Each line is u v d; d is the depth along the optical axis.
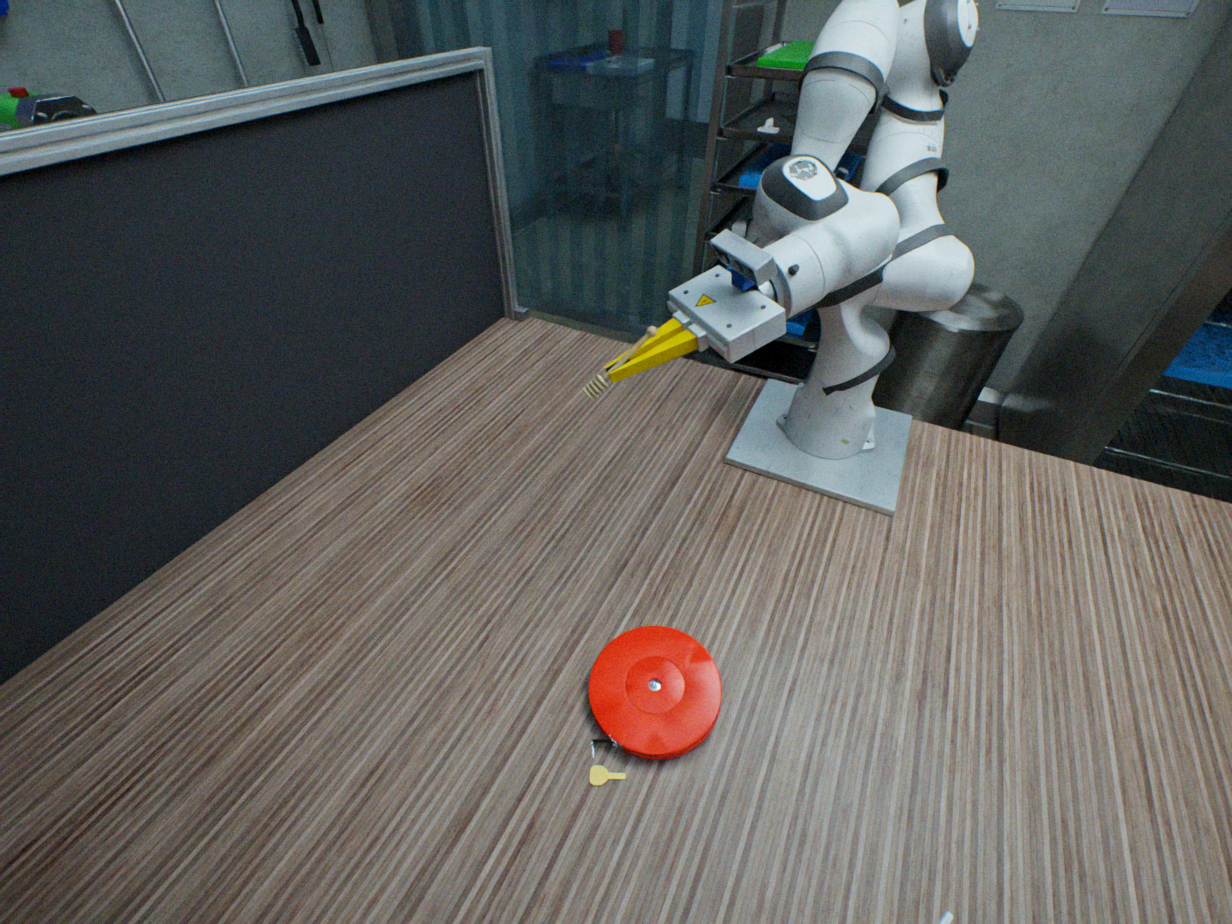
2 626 0.717
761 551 0.918
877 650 0.791
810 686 0.751
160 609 0.823
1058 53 1.695
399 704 0.725
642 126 5.351
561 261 3.619
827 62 0.746
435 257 1.192
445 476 1.036
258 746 0.685
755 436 1.109
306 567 0.882
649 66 3.583
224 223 0.801
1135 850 0.618
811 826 0.631
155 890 0.580
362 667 0.762
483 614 0.824
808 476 1.027
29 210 0.620
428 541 0.923
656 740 0.672
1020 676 0.765
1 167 0.570
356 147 0.948
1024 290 2.100
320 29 2.357
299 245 0.912
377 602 0.837
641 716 0.693
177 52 1.942
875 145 0.895
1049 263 2.018
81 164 0.646
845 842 0.620
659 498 1.003
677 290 0.709
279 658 0.769
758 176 1.669
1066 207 1.904
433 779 0.661
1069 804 0.651
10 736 0.690
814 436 1.054
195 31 1.970
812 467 1.045
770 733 0.705
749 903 0.579
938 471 1.065
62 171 0.634
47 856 0.600
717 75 1.479
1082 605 0.850
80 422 0.723
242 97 0.745
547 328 1.441
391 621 0.814
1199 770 0.680
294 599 0.839
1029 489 1.033
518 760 0.678
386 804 0.641
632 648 0.757
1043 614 0.838
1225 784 0.669
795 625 0.818
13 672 0.744
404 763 0.673
